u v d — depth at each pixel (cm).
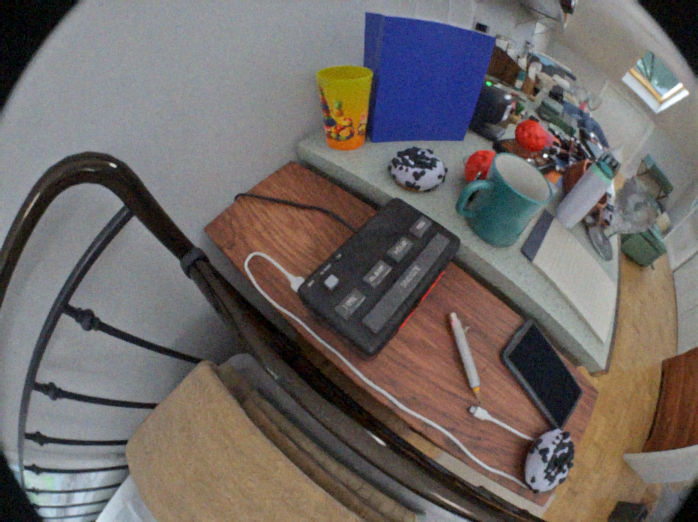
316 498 18.4
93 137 11.5
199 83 18.4
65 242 13.9
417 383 23.7
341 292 21.2
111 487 26.8
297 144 36.9
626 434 65.9
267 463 20.0
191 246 27.8
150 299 31.5
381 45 21.5
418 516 26.9
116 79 9.5
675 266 115.3
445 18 35.7
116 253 22.1
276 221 32.1
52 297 13.7
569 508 53.9
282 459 20.4
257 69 22.7
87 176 10.7
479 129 39.5
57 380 15.6
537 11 42.9
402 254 22.5
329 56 28.8
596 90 145.8
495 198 23.7
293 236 31.1
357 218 32.4
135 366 33.9
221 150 28.1
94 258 15.6
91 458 23.0
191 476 18.0
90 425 24.0
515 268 27.4
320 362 94.7
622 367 86.8
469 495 17.0
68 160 8.1
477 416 21.5
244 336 23.5
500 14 45.8
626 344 93.0
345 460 33.6
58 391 13.0
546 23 60.8
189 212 30.1
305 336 25.8
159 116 17.3
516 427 21.0
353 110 29.1
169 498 15.8
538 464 16.4
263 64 22.7
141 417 40.8
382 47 21.6
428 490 17.1
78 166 9.3
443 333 26.0
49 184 7.0
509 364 23.5
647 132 112.4
